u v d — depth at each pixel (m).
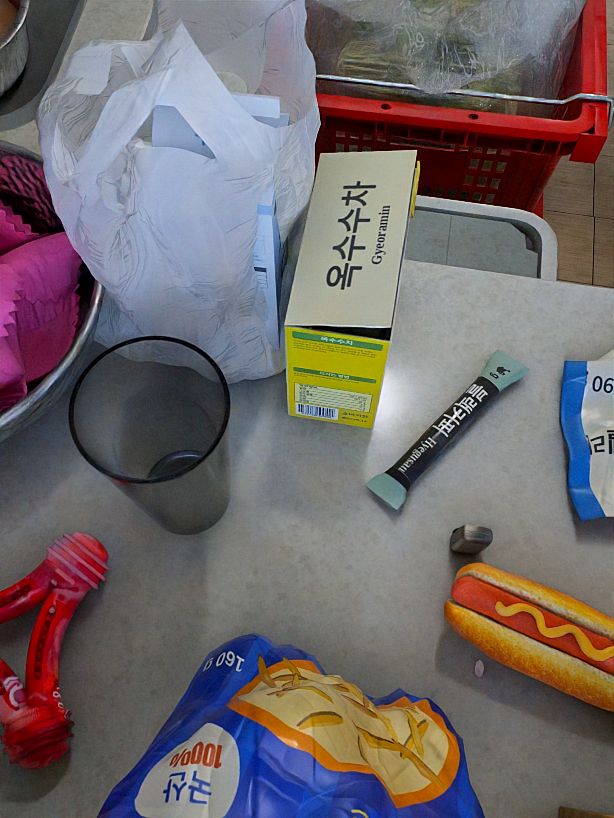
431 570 0.551
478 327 0.629
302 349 0.498
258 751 0.377
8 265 0.533
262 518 0.566
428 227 0.790
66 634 0.533
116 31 0.762
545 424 0.595
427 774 0.422
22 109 0.776
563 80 1.152
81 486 0.576
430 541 0.559
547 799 0.492
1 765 0.500
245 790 0.365
